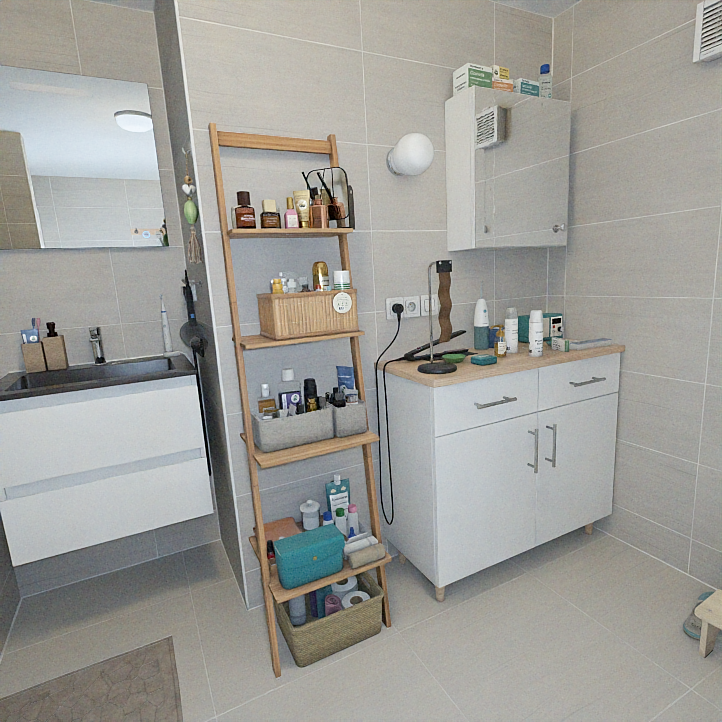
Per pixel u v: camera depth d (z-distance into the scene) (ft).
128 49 5.647
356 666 4.660
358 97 5.233
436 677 4.483
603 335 6.326
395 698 4.285
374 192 5.499
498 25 5.955
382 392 5.768
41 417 4.537
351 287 5.064
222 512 6.480
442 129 5.800
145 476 5.066
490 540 5.471
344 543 4.595
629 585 5.608
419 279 5.972
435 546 5.144
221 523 6.782
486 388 5.082
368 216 5.509
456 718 4.062
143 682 4.562
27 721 4.214
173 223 6.160
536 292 6.973
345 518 5.443
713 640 4.581
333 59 5.039
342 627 4.802
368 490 5.158
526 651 4.729
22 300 5.530
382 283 5.730
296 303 4.511
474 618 5.214
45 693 4.498
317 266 4.850
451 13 5.618
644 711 4.032
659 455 5.855
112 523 4.981
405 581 5.905
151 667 4.737
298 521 5.682
